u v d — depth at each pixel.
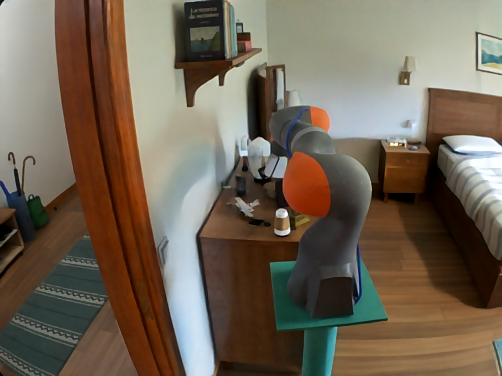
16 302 2.374
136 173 0.976
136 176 0.977
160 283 1.142
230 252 1.569
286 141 1.198
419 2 3.173
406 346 2.016
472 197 2.505
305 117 1.301
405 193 3.940
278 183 1.697
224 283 1.645
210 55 1.241
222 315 1.731
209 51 1.235
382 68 3.529
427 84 3.515
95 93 0.846
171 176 1.274
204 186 1.670
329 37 3.484
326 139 1.130
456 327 2.087
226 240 1.530
